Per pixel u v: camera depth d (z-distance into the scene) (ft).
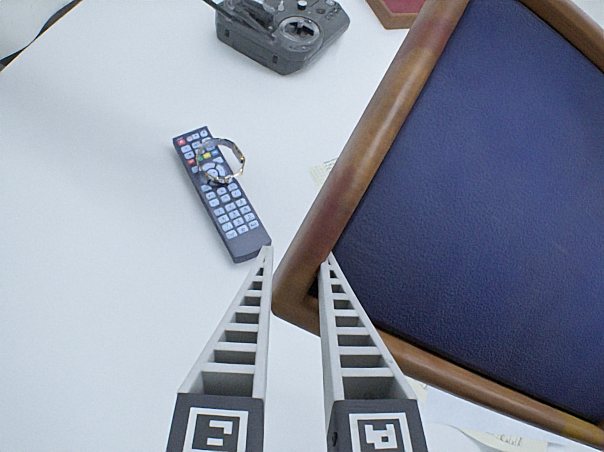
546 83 0.520
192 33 2.248
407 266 0.559
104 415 1.408
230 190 1.786
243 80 2.143
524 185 0.546
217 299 1.662
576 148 0.540
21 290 1.542
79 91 1.986
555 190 0.551
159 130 1.948
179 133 1.956
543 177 0.546
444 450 1.524
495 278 0.571
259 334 0.405
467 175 0.539
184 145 1.850
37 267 1.594
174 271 1.683
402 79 0.477
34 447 1.300
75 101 1.957
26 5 1.917
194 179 1.787
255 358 0.380
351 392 0.377
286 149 1.998
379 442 0.307
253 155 1.959
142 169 1.851
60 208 1.716
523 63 0.513
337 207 0.498
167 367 1.524
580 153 0.542
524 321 0.588
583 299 0.589
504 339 0.592
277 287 0.541
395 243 0.552
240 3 2.170
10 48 2.010
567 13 0.466
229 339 0.415
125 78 2.055
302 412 1.527
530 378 0.611
